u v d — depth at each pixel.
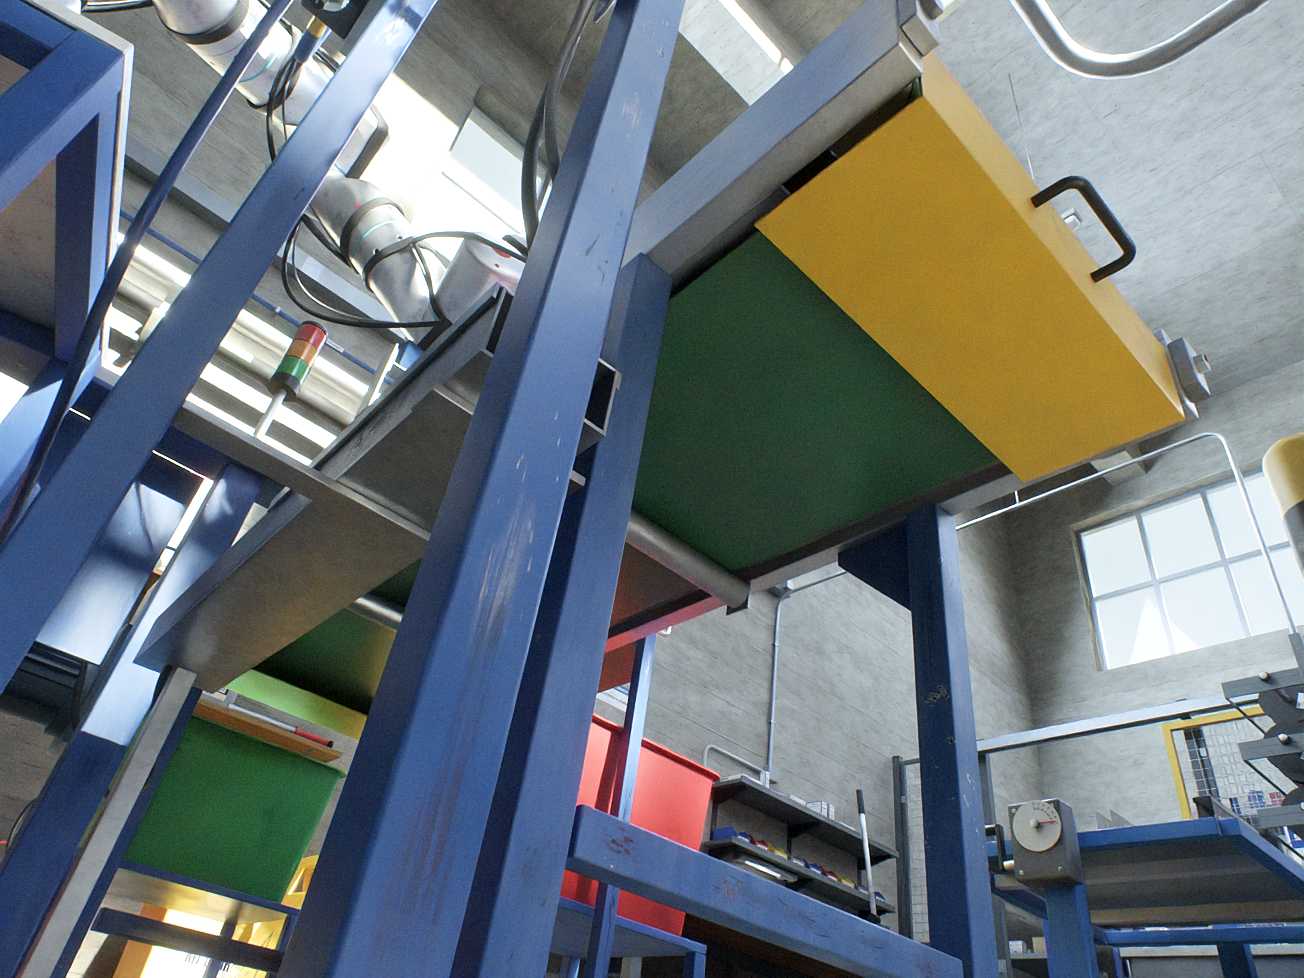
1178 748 6.387
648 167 6.432
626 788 1.349
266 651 0.930
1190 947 2.919
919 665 0.863
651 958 3.838
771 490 0.992
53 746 1.383
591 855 0.484
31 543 0.491
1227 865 2.161
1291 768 3.043
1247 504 3.535
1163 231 6.390
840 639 5.810
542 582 0.346
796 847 4.749
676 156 6.478
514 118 5.551
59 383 0.912
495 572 0.331
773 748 4.928
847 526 1.050
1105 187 6.183
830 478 0.960
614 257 0.465
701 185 0.723
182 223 3.626
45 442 0.557
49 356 0.922
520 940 0.431
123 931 1.226
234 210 3.737
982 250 0.670
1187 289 6.754
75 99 0.621
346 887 0.258
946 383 0.786
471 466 0.367
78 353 0.511
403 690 0.300
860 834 4.790
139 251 3.225
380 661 1.559
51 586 0.489
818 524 1.032
